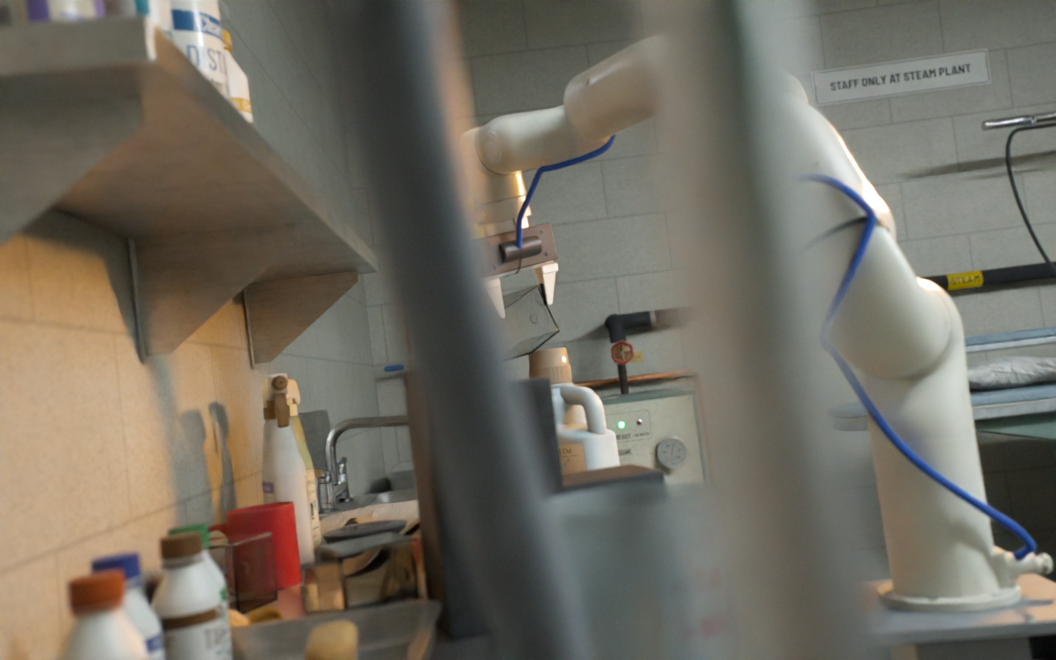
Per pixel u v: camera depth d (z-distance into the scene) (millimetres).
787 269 136
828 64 3931
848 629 134
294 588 1354
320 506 2187
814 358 136
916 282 1029
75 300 1138
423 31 238
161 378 1388
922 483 1083
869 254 1037
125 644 676
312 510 1658
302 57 3026
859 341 1041
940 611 1063
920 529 1085
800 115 139
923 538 1084
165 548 836
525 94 3891
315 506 1674
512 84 3891
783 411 134
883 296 1029
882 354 1031
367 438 3402
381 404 3814
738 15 137
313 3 3439
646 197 3884
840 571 134
